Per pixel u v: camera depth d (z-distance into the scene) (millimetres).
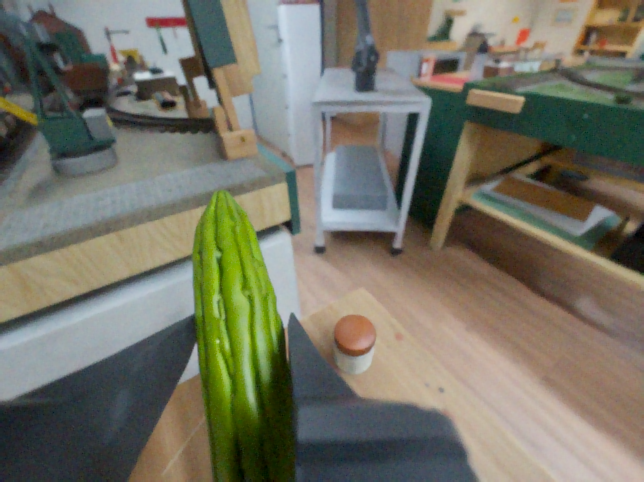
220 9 359
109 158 458
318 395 66
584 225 1045
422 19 3101
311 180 2290
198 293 116
